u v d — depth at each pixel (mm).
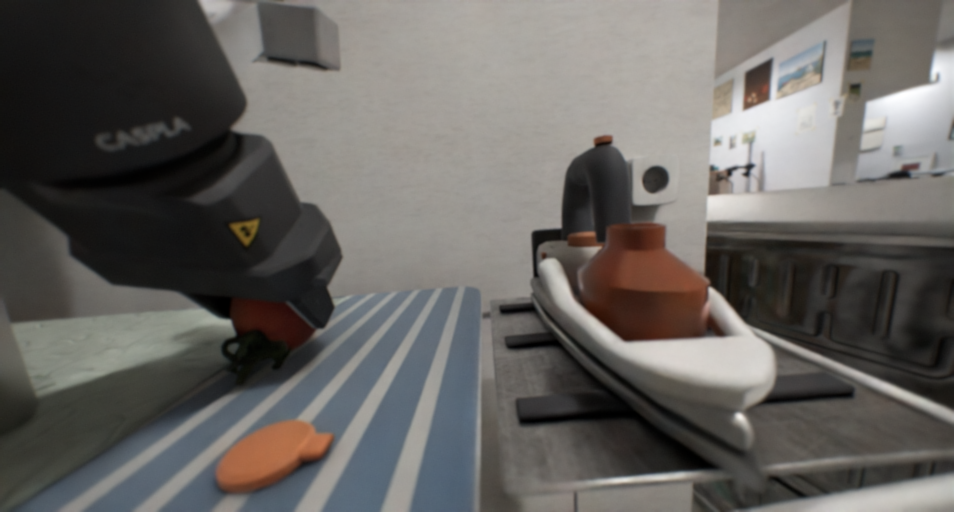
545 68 446
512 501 582
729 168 4055
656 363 122
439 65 442
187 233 127
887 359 559
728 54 3921
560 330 227
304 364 211
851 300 585
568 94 453
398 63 440
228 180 122
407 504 101
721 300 171
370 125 454
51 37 74
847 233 576
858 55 3041
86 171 92
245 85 440
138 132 94
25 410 161
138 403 174
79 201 107
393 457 121
